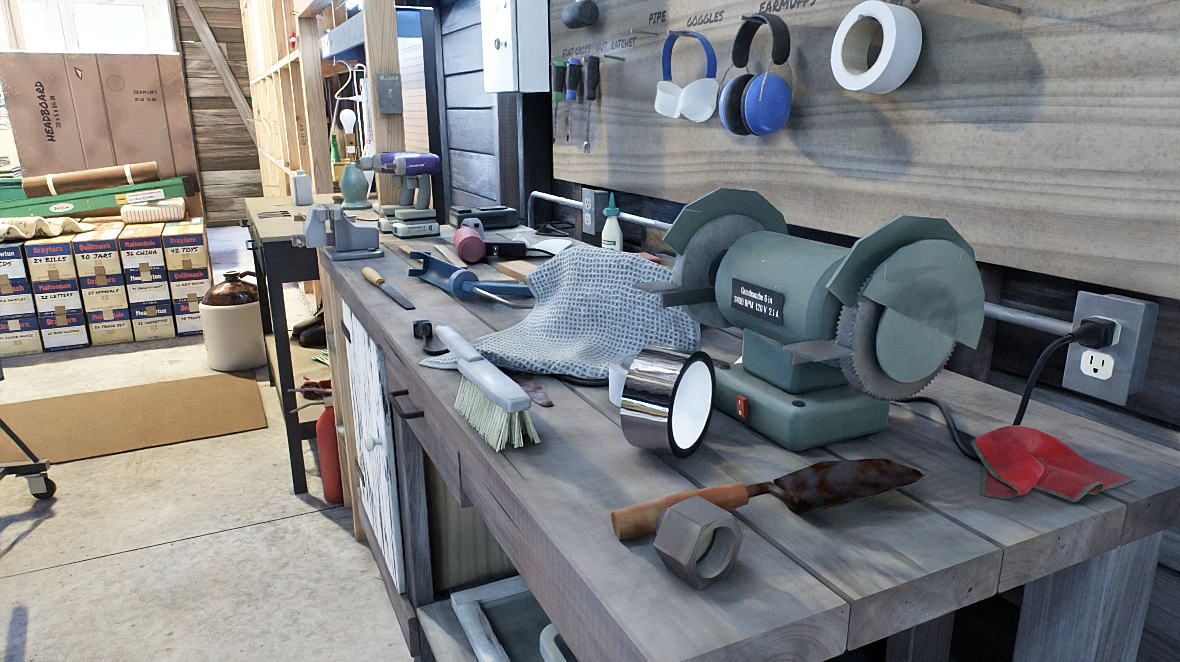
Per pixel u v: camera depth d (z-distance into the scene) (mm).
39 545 2332
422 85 2622
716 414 928
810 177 1263
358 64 3428
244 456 2918
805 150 1265
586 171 2025
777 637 551
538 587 813
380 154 2253
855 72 1079
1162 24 775
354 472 2280
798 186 1291
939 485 750
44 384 3711
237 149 8629
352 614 2000
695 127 1544
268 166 7376
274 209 3043
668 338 1105
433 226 2227
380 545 1922
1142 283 823
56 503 2582
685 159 1591
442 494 1703
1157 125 790
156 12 7868
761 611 566
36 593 2100
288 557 2257
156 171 4853
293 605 2038
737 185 1443
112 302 4286
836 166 1207
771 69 1316
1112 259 847
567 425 901
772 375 868
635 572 615
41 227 4197
